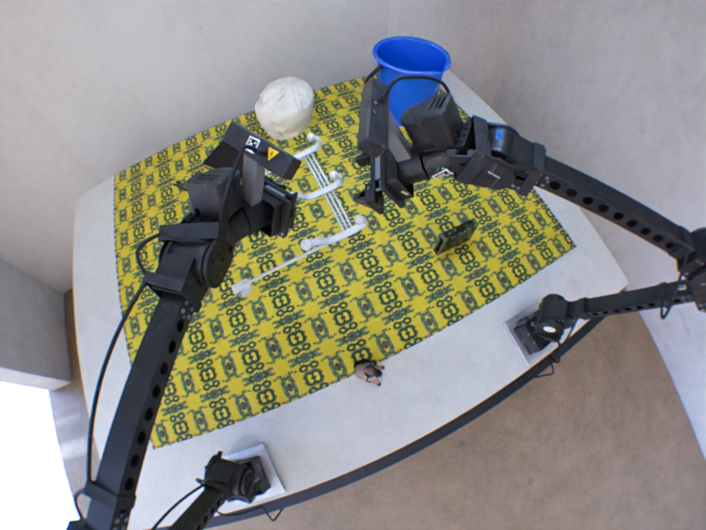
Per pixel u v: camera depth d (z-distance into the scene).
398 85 0.954
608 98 1.305
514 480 1.266
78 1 0.629
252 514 0.609
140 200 1.026
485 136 0.360
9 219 1.098
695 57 0.713
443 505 1.245
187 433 0.695
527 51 1.681
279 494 0.634
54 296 1.664
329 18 1.204
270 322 0.828
